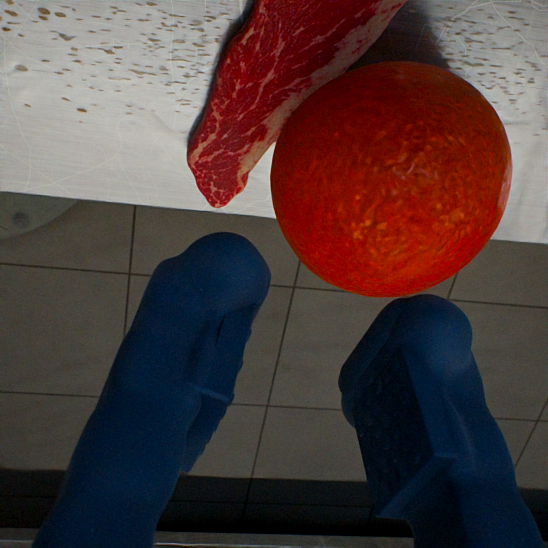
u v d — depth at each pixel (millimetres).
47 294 1422
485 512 147
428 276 251
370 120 236
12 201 1258
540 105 313
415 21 288
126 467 125
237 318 155
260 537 1590
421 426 155
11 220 1277
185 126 302
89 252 1380
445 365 167
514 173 329
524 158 325
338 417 1674
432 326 165
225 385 142
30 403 1565
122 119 298
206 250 155
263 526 1853
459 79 257
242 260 155
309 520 1858
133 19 278
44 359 1505
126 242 1376
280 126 295
